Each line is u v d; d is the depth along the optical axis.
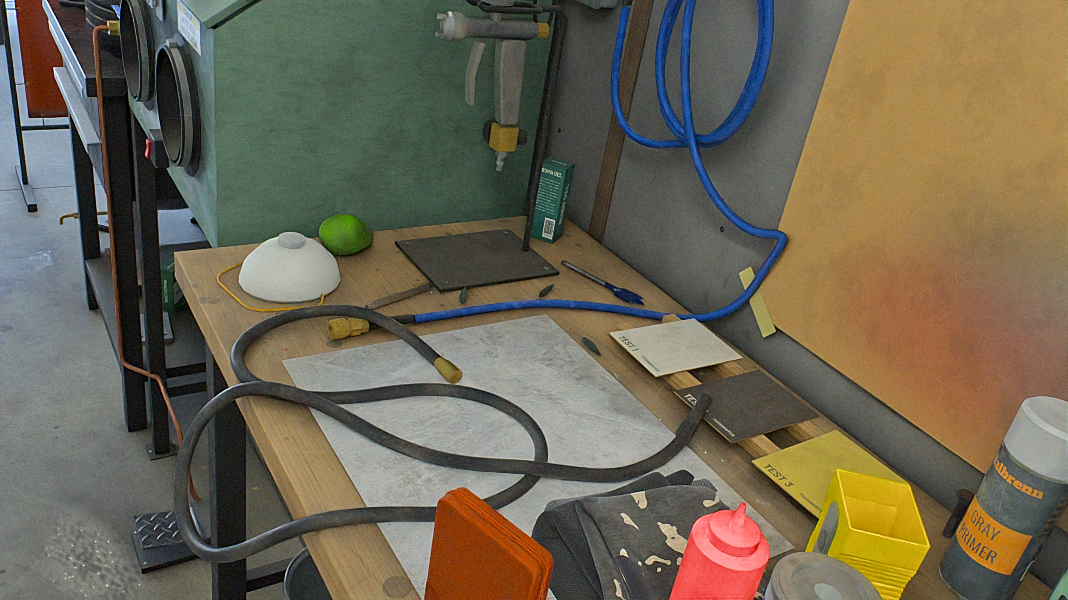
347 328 1.036
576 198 1.464
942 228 0.905
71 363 2.374
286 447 0.864
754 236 1.139
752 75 1.052
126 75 1.576
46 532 1.862
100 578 1.781
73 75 1.884
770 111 1.089
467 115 1.357
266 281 1.087
